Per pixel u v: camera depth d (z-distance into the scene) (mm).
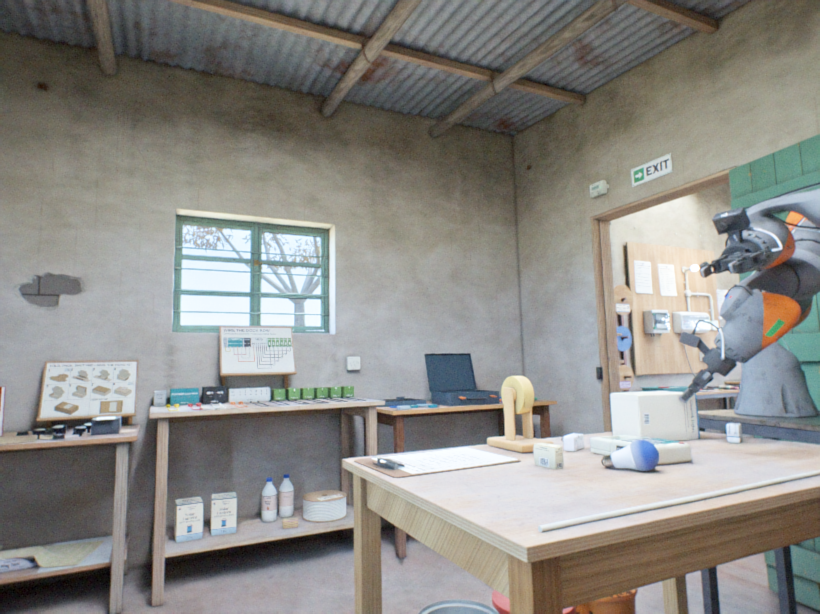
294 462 3318
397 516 1051
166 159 3193
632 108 3273
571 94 3581
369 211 3741
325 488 3384
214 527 2798
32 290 2841
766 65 2552
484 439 3938
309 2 2645
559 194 3850
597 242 3532
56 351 2844
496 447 1386
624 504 813
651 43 3029
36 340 2810
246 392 3129
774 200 1315
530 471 1073
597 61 3210
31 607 2440
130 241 3059
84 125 3024
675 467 1082
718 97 2766
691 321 4901
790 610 1904
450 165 4084
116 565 2375
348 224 3659
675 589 1591
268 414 3218
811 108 2368
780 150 2400
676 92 2994
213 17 2801
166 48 3098
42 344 2820
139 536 2912
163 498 2486
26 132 2898
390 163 3857
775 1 2523
